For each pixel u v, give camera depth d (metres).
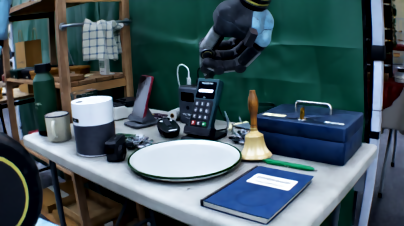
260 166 0.790
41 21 2.373
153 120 1.250
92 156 0.930
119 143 0.902
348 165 0.785
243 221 0.587
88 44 1.305
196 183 0.753
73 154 0.959
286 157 0.871
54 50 2.005
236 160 0.842
